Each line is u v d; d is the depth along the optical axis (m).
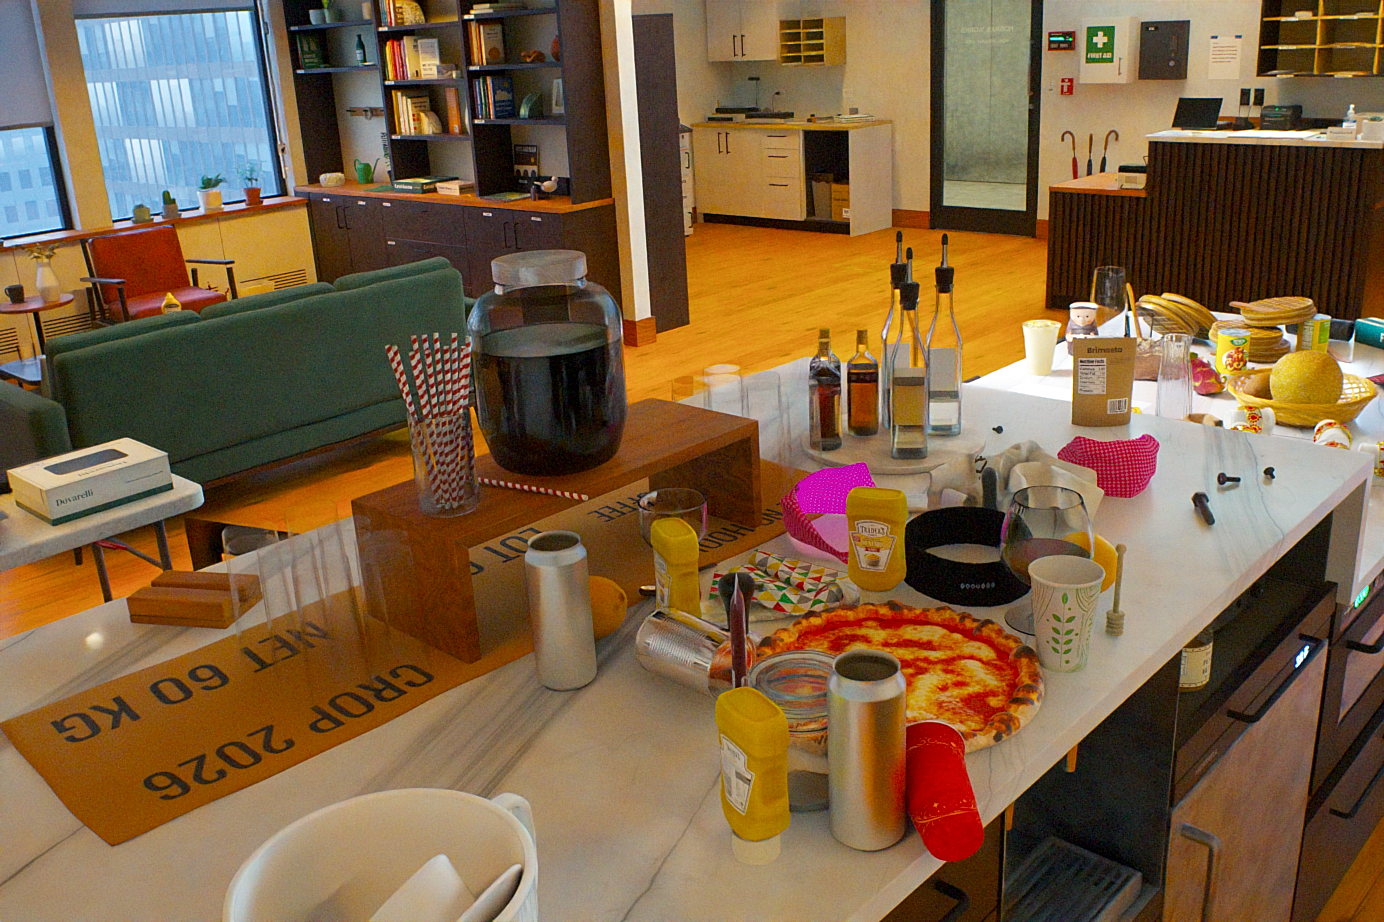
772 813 1.041
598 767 1.228
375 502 1.513
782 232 10.860
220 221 8.151
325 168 8.755
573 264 1.506
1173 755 1.574
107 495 2.979
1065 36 9.295
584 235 6.958
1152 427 2.105
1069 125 9.501
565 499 1.500
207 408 4.794
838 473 1.777
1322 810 2.212
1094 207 7.239
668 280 7.534
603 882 1.060
